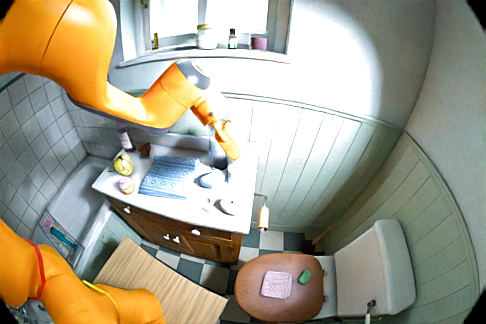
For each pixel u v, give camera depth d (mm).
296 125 612
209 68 522
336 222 1045
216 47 537
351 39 354
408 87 374
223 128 325
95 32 73
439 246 180
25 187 348
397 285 240
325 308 491
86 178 936
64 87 92
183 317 305
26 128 342
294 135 645
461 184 149
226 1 443
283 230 1230
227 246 657
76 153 877
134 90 579
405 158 478
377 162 647
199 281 907
